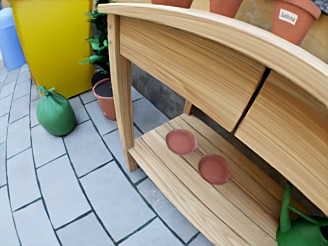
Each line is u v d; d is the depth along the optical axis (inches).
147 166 23.26
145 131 40.85
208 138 29.45
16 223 15.24
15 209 17.29
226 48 5.75
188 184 21.80
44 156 29.18
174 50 8.12
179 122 31.74
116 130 39.62
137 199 27.05
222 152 27.31
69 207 22.51
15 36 51.31
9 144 27.97
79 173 28.61
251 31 3.68
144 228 22.84
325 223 8.69
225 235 15.92
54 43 31.00
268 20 16.25
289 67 3.23
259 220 17.42
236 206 19.42
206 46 6.46
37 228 16.78
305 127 4.22
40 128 35.00
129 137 23.27
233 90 6.38
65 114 31.78
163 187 20.96
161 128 29.84
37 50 28.26
